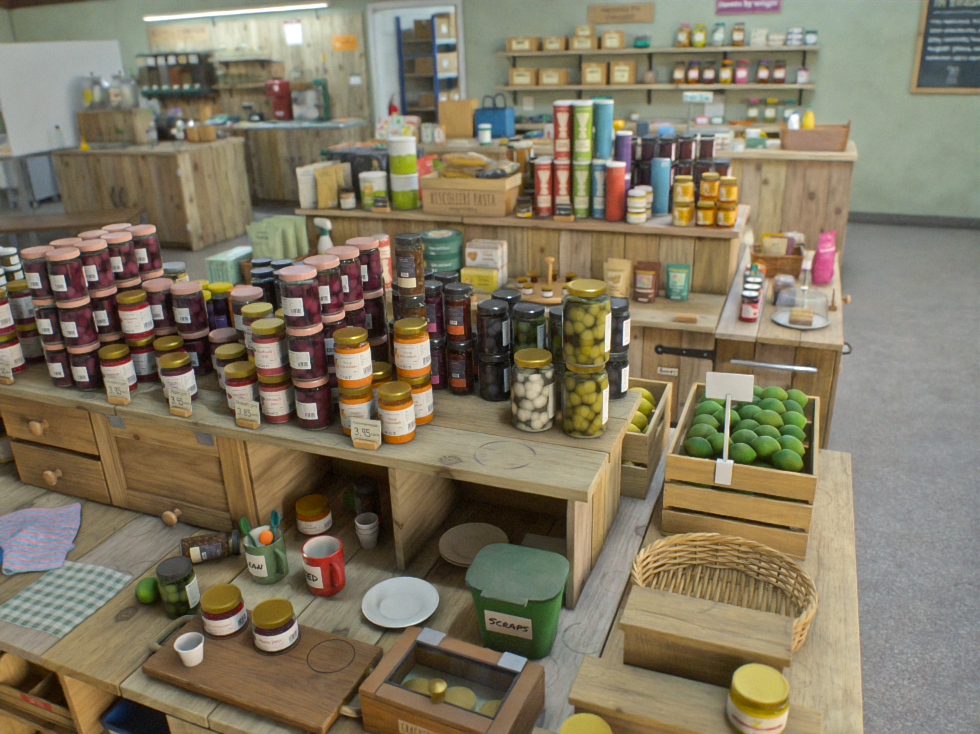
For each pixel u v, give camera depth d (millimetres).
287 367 1596
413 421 1528
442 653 1289
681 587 1526
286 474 1812
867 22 6600
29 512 1841
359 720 1263
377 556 1676
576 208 3390
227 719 1271
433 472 1454
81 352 1778
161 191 6854
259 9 8388
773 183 5214
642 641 1140
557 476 1391
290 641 1379
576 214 3400
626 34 7377
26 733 1762
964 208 6836
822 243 3325
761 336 2814
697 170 3426
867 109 6845
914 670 2125
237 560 1677
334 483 1964
